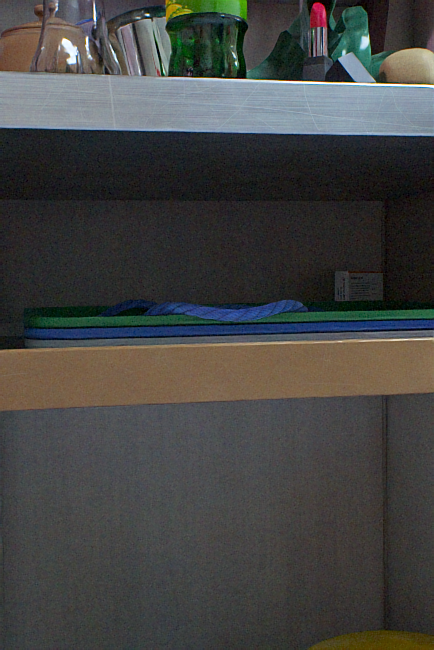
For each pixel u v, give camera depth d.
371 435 1.314
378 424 1.315
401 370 0.708
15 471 1.212
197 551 1.268
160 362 0.669
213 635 1.278
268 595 1.292
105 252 1.224
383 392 0.706
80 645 1.240
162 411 1.249
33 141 0.698
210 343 0.685
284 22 1.261
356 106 0.660
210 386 0.678
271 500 1.287
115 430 1.237
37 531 1.222
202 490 1.266
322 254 1.287
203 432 1.262
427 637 1.007
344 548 1.312
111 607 1.247
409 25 1.298
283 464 1.288
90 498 1.234
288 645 1.301
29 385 0.651
